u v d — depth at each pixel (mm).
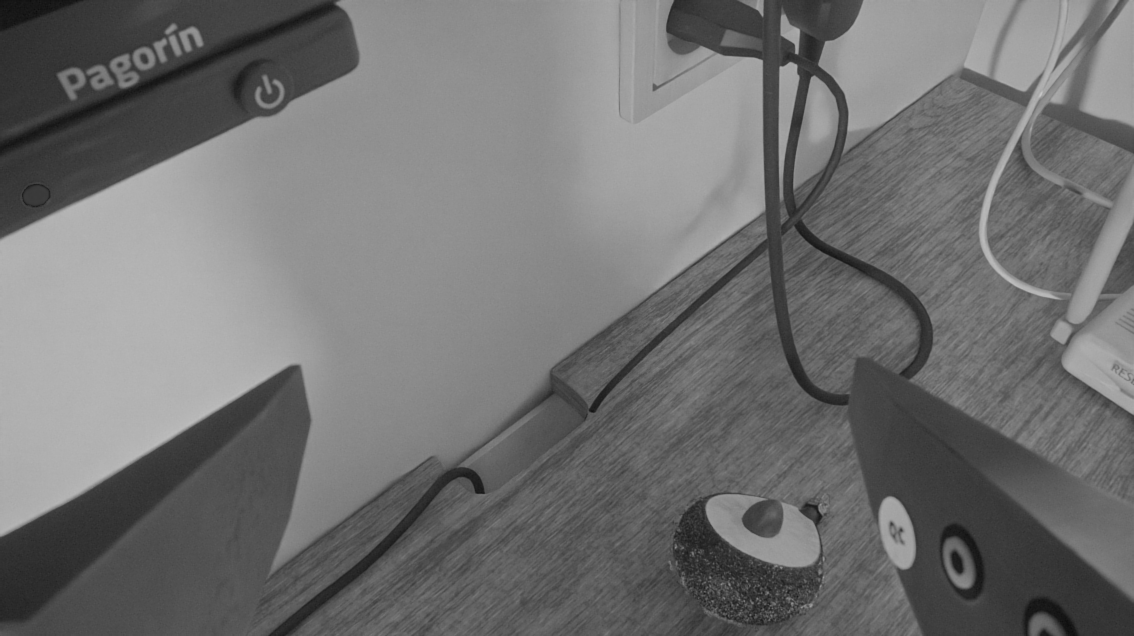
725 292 519
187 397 319
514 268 414
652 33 375
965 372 472
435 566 409
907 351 483
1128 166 580
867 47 543
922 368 475
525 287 429
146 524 87
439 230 363
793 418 456
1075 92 619
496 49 330
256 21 133
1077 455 434
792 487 429
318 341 350
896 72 593
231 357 323
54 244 253
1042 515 84
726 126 477
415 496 434
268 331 328
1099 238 405
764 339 493
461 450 471
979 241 539
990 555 91
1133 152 611
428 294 381
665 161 454
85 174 126
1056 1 597
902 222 553
